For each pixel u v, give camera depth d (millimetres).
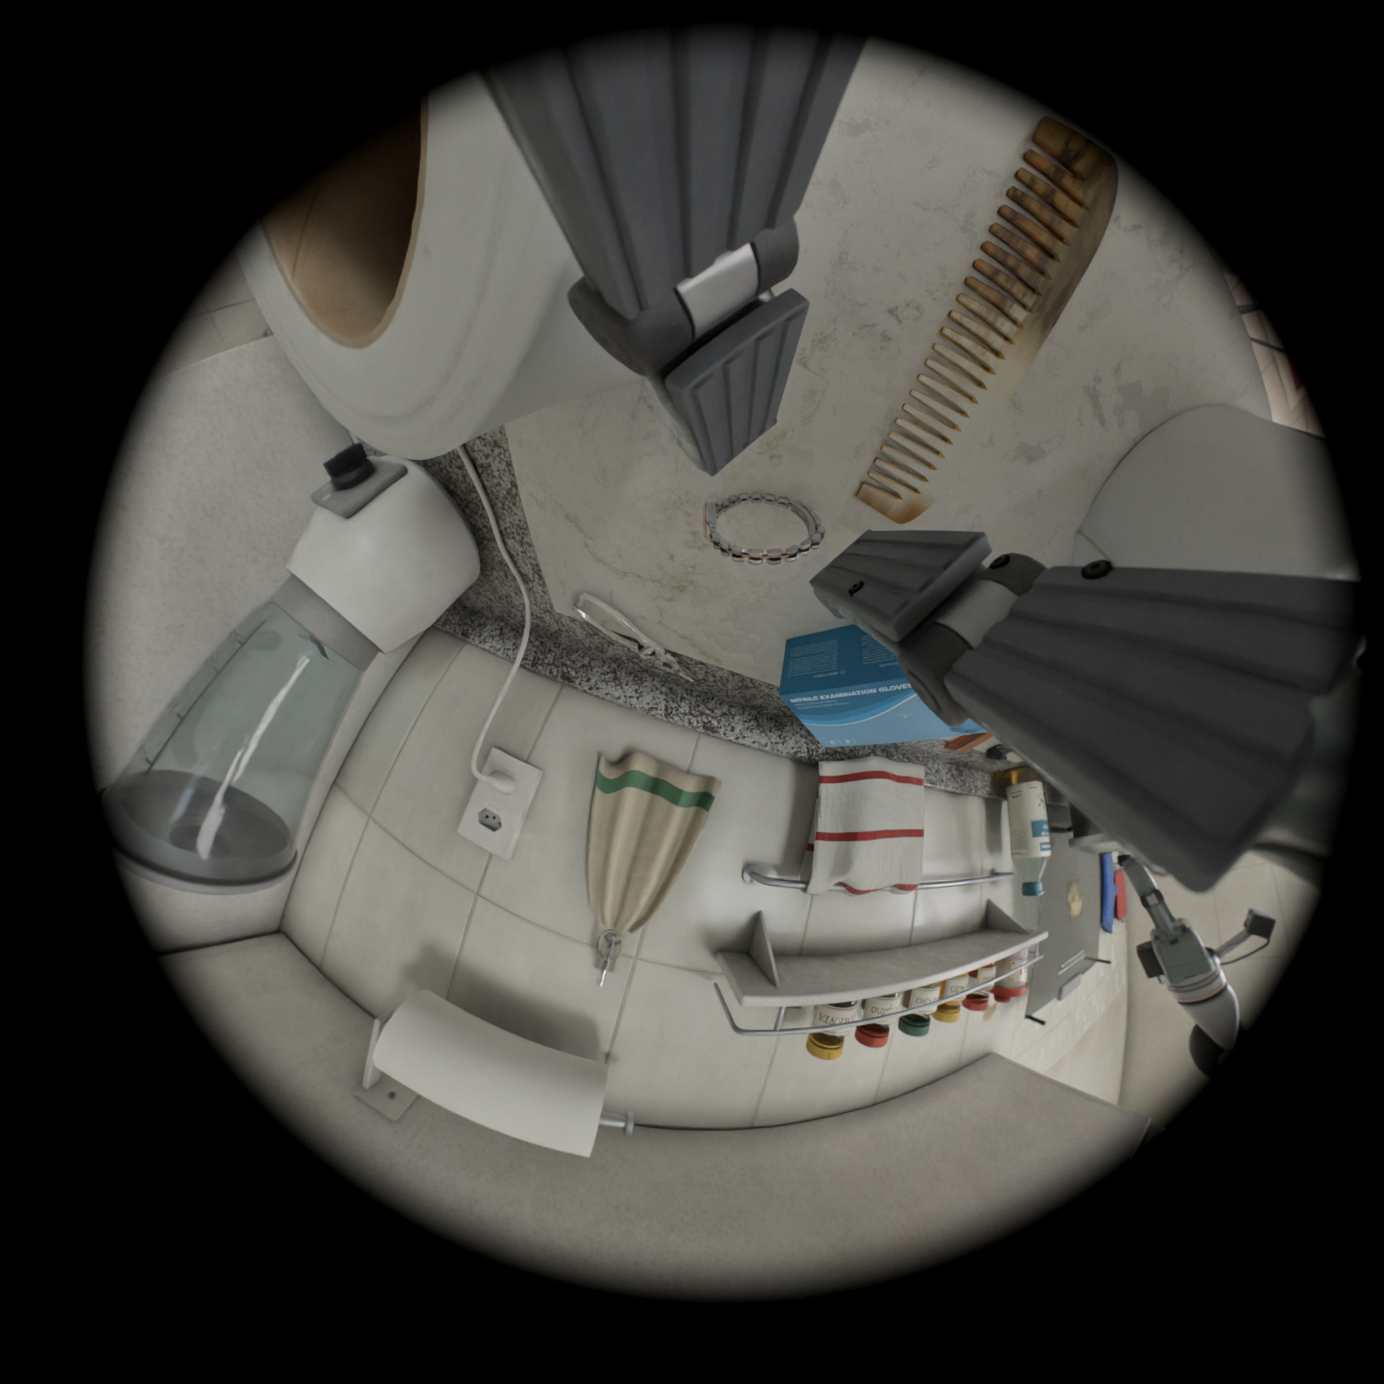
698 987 202
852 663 190
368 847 161
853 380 84
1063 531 91
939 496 110
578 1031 142
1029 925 271
